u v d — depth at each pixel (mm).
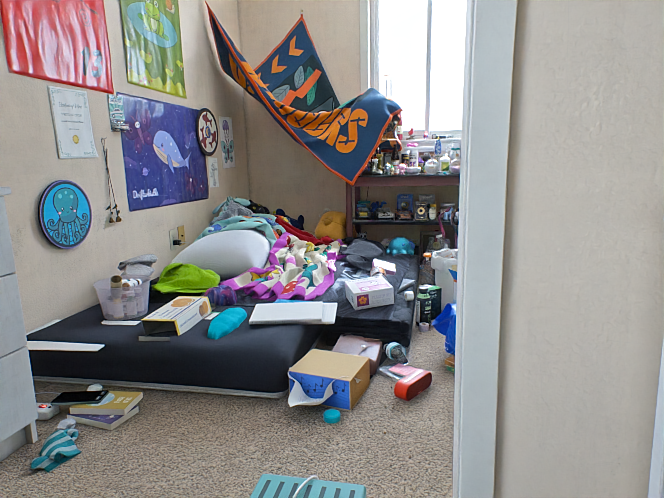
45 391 1701
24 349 1332
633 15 664
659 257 715
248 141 3875
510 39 687
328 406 1536
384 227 3788
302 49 3575
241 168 3786
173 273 2213
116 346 1661
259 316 1831
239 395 1607
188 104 2971
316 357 1662
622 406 768
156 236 2651
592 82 688
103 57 2213
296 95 3552
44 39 1889
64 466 1287
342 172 3224
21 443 1382
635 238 717
